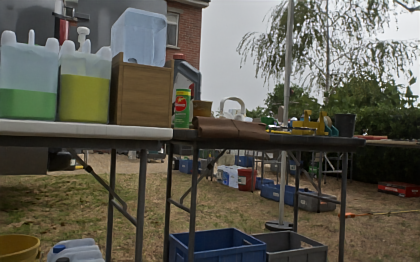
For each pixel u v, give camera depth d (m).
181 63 1.668
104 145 1.097
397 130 5.487
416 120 5.351
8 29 2.696
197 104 1.454
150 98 1.140
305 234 2.656
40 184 4.359
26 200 3.414
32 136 1.004
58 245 1.446
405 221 3.283
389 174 5.636
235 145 1.448
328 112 6.871
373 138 4.903
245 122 1.447
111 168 1.591
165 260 1.678
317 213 3.430
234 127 1.391
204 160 5.912
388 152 5.612
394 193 4.842
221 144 1.416
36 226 2.488
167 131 1.161
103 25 3.139
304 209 3.545
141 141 1.153
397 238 2.697
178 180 5.259
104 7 3.144
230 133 1.356
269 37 16.194
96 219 2.765
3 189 3.895
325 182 5.660
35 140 1.007
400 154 5.453
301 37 15.903
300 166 1.885
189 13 11.563
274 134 1.501
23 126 0.963
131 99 1.111
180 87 1.666
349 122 1.784
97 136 1.057
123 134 1.091
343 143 1.697
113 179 1.592
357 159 6.248
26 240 1.464
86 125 1.039
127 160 8.187
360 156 6.032
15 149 2.707
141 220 1.186
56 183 4.443
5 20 2.698
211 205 3.563
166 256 1.679
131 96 1.111
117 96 1.098
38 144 1.011
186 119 1.552
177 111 1.550
